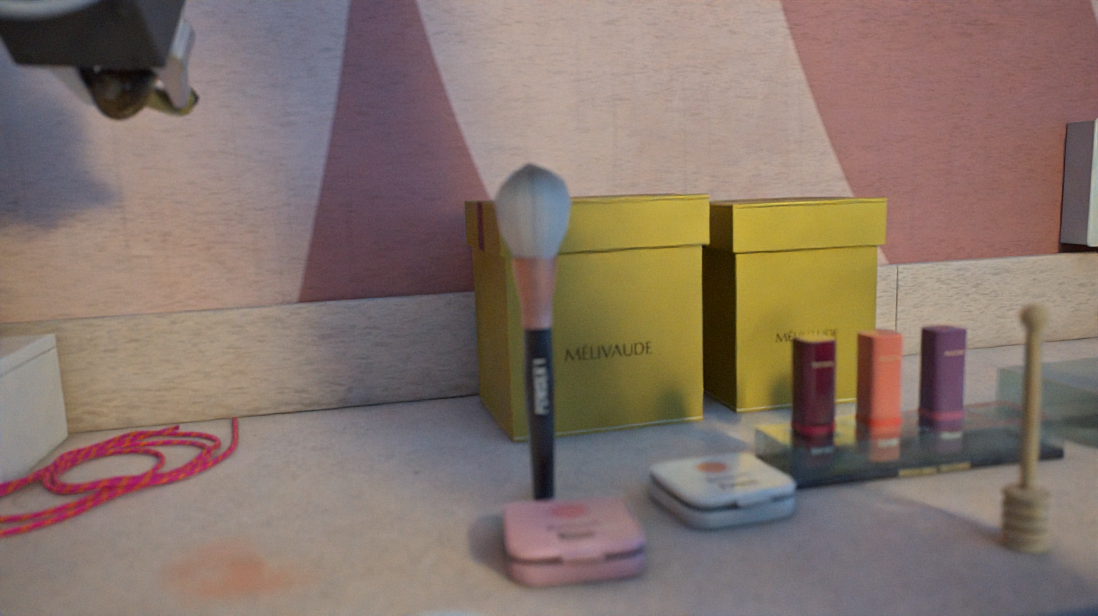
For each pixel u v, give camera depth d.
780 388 0.625
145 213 0.641
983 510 0.429
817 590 0.353
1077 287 0.828
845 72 0.757
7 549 0.426
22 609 0.363
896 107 0.774
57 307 0.636
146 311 0.651
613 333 0.578
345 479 0.511
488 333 0.627
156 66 0.413
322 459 0.551
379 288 0.689
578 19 0.695
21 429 0.539
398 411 0.663
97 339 0.629
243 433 0.618
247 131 0.649
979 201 0.809
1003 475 0.477
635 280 0.577
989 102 0.796
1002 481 0.468
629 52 0.709
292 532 0.434
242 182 0.653
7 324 0.615
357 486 0.498
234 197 0.654
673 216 0.573
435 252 0.696
